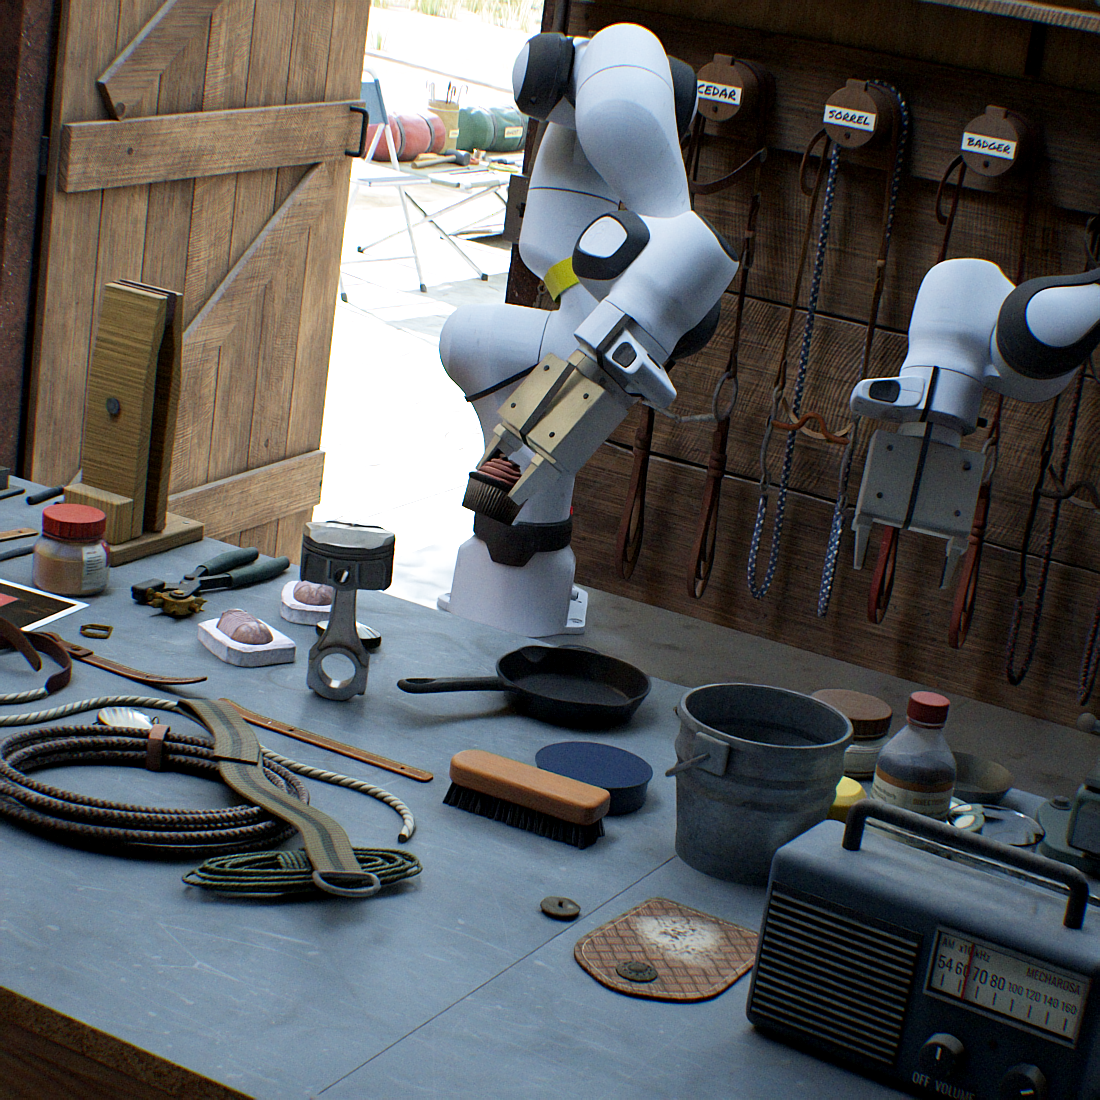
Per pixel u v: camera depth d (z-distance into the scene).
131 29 4.597
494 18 21.144
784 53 3.631
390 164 9.490
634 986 1.876
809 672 2.948
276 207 5.213
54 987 1.756
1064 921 1.724
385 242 10.168
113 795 2.099
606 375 2.418
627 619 3.051
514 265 3.952
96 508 2.609
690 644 2.990
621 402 2.867
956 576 3.685
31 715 2.224
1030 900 1.759
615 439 3.926
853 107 3.475
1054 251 3.511
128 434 2.694
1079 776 2.725
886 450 2.460
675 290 2.407
